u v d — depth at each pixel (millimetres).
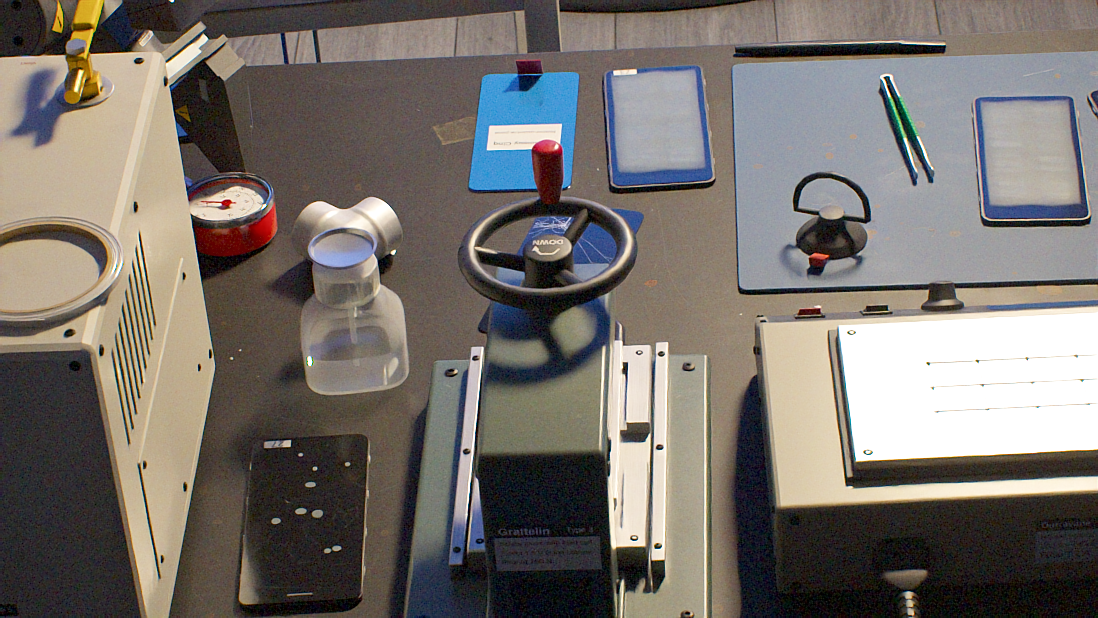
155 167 1677
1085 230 1932
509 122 2079
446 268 1947
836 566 1650
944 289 1781
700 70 2113
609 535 1582
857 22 3564
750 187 1995
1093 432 1645
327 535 1733
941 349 1713
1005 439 1645
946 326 1730
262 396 1851
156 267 1670
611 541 1587
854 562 1648
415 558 1678
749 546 1711
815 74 2102
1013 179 1975
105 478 1542
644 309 1898
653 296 1909
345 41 3601
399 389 1848
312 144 2075
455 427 1770
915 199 1972
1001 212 1947
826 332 1749
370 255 1807
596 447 1551
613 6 3604
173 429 1698
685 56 2137
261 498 1764
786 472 1650
